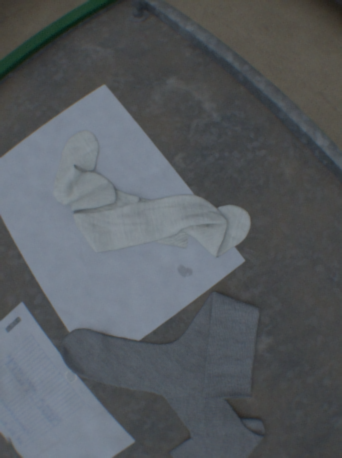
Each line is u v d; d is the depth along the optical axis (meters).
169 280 0.580
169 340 0.560
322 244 0.585
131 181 0.618
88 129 0.643
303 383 0.537
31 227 0.606
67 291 0.580
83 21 0.695
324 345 0.549
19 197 0.618
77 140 0.636
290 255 0.583
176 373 0.540
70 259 0.592
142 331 0.564
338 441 0.506
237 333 0.552
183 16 0.661
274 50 1.507
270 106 0.630
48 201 0.615
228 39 1.524
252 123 0.637
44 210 0.611
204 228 0.584
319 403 0.527
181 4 1.588
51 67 0.681
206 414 0.523
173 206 0.601
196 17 1.562
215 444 0.502
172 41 0.684
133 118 0.645
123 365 0.550
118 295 0.577
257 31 1.536
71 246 0.596
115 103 0.653
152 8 0.683
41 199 0.616
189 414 0.529
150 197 0.611
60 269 0.589
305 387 0.535
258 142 0.628
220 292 0.574
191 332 0.557
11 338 0.565
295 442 0.513
